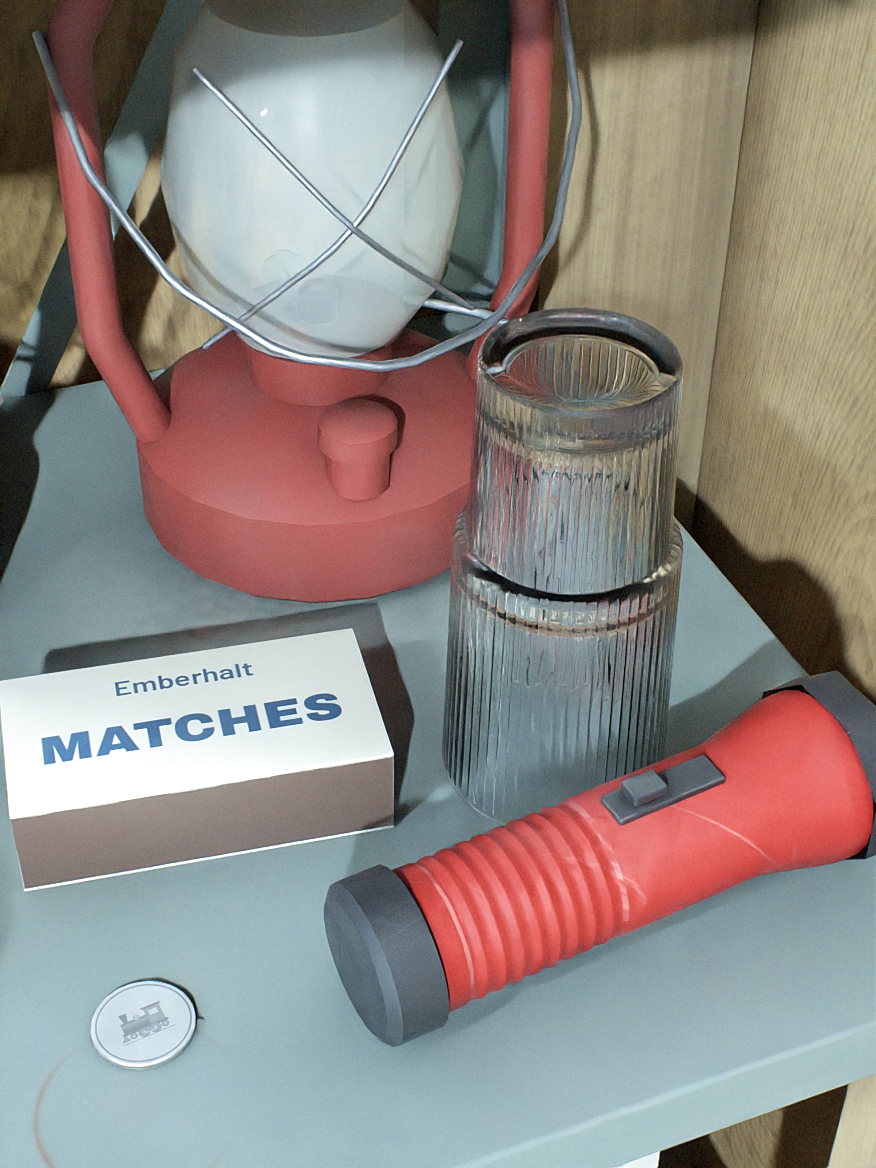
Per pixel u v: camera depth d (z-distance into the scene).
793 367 0.835
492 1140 0.496
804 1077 0.531
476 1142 0.495
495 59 0.783
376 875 0.508
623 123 0.800
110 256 0.634
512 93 0.646
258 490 0.656
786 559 0.883
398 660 0.653
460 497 0.674
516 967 0.511
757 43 0.801
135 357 0.665
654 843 0.523
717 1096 0.518
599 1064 0.516
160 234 0.909
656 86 0.795
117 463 0.750
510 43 0.775
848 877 0.573
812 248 0.796
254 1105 0.504
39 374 0.793
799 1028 0.527
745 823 0.534
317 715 0.580
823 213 0.782
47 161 0.863
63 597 0.680
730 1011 0.531
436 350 0.574
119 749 0.567
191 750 0.567
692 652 0.659
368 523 0.654
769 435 0.871
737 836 0.533
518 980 0.518
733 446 0.908
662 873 0.524
